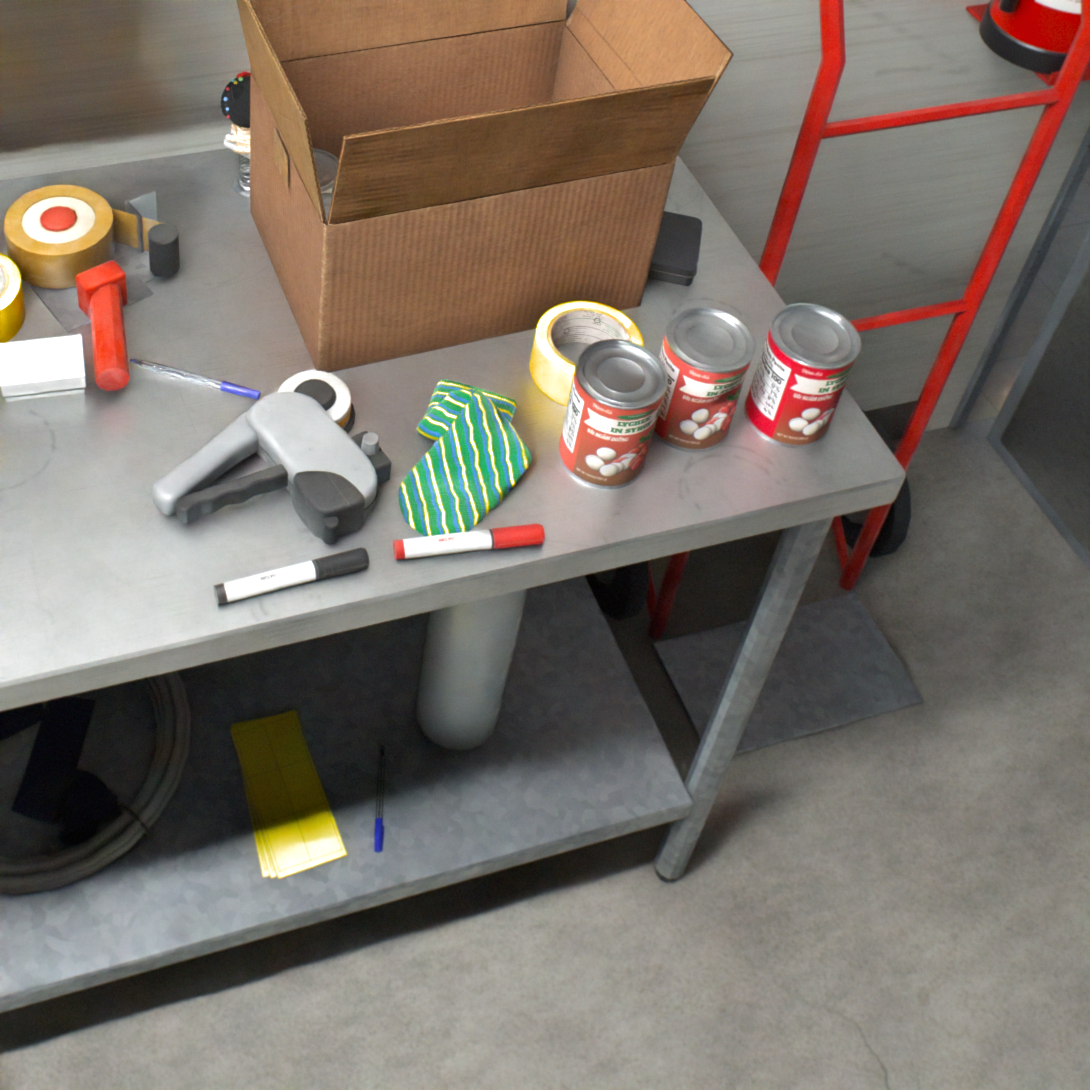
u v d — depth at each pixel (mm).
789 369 1366
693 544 1362
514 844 1776
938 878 2015
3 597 1245
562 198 1413
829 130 1645
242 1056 1797
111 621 1233
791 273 2226
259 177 1563
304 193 1386
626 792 1834
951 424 2645
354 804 1803
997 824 2080
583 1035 1837
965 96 2081
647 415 1313
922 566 2415
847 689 2224
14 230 1519
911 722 2195
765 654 1623
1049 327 2406
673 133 1388
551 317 1473
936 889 2003
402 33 1553
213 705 1894
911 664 2272
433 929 1926
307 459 1324
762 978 1901
